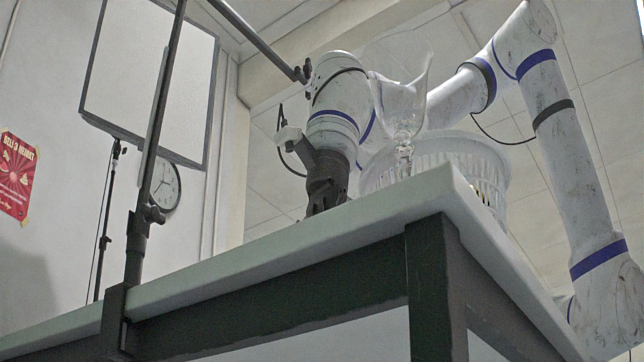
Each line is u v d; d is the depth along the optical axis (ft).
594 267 3.868
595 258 3.871
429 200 1.572
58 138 8.387
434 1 10.346
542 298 2.227
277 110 14.546
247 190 17.562
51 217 7.976
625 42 12.174
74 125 8.711
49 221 7.930
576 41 12.296
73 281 8.062
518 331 2.138
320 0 11.608
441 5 11.725
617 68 12.891
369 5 10.828
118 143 7.339
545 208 18.283
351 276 1.772
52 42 8.630
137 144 6.486
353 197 3.932
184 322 2.197
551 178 4.315
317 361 2.782
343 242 1.769
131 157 9.625
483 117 14.615
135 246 2.487
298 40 11.825
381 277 1.702
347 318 1.773
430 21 12.096
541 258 21.322
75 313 2.575
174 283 2.153
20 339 2.911
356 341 2.529
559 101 4.271
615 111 14.200
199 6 11.798
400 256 1.684
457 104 4.449
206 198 10.931
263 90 12.390
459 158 3.081
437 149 3.102
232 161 11.942
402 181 1.645
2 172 7.381
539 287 2.216
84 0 9.397
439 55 12.895
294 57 11.722
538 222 19.038
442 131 3.086
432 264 1.570
